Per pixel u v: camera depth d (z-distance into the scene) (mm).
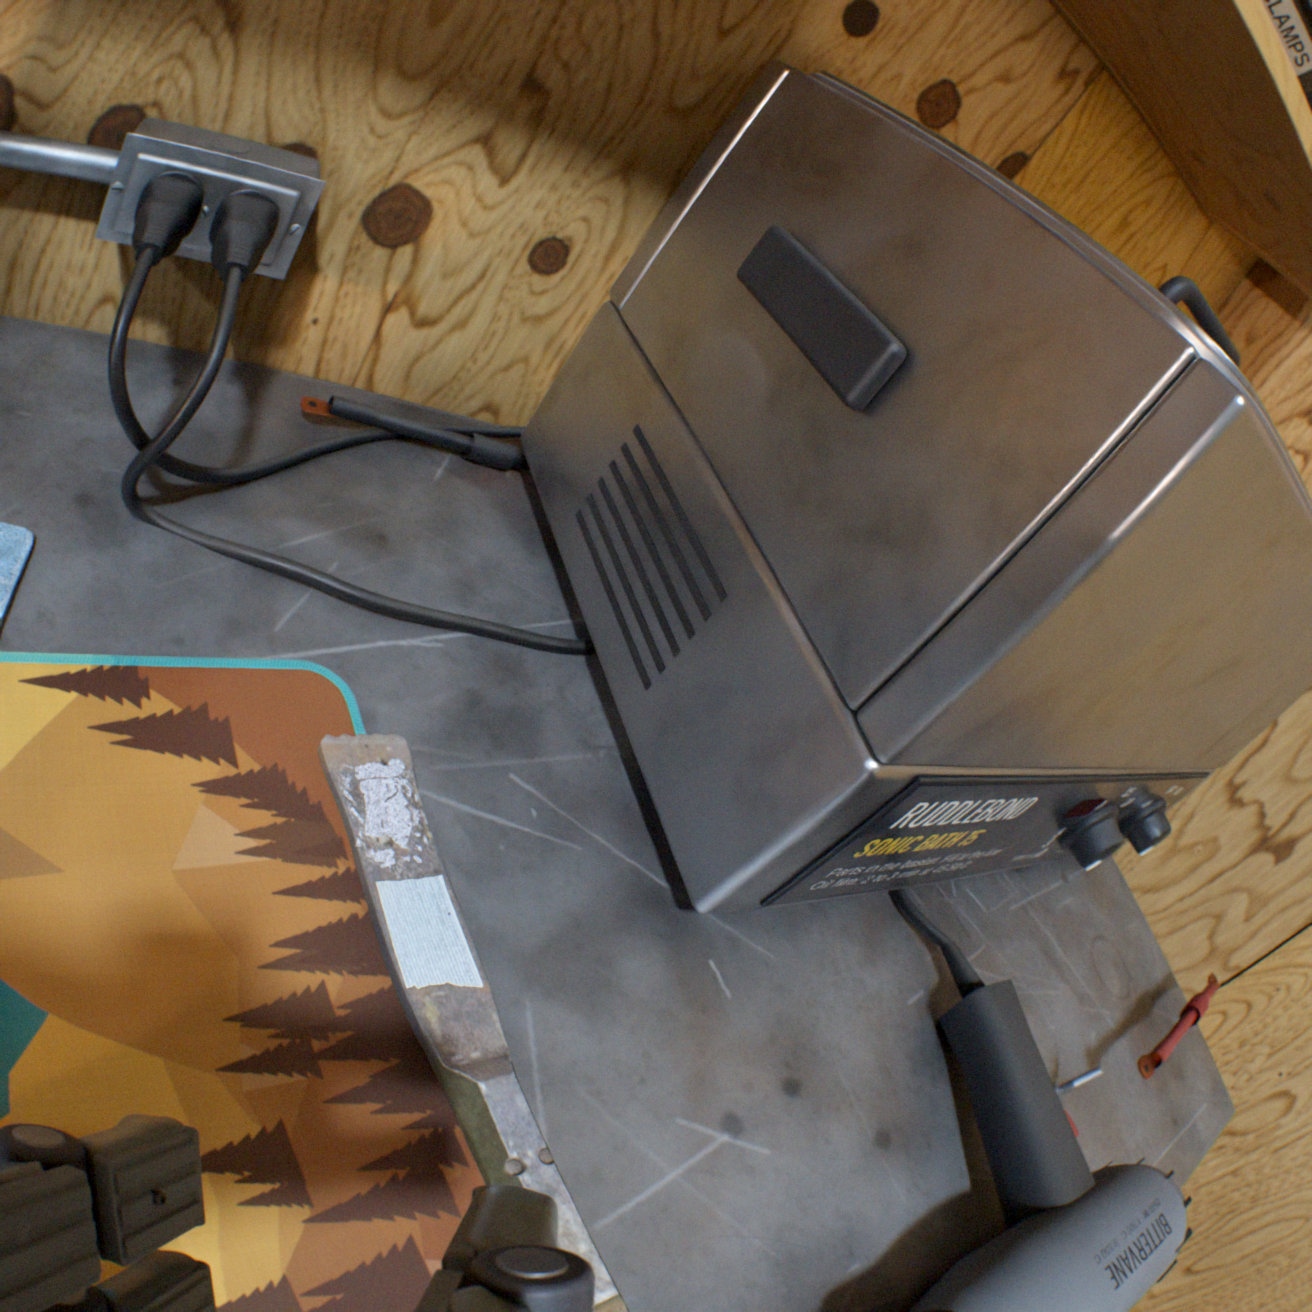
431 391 497
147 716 261
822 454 297
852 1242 264
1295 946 536
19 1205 62
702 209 373
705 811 323
